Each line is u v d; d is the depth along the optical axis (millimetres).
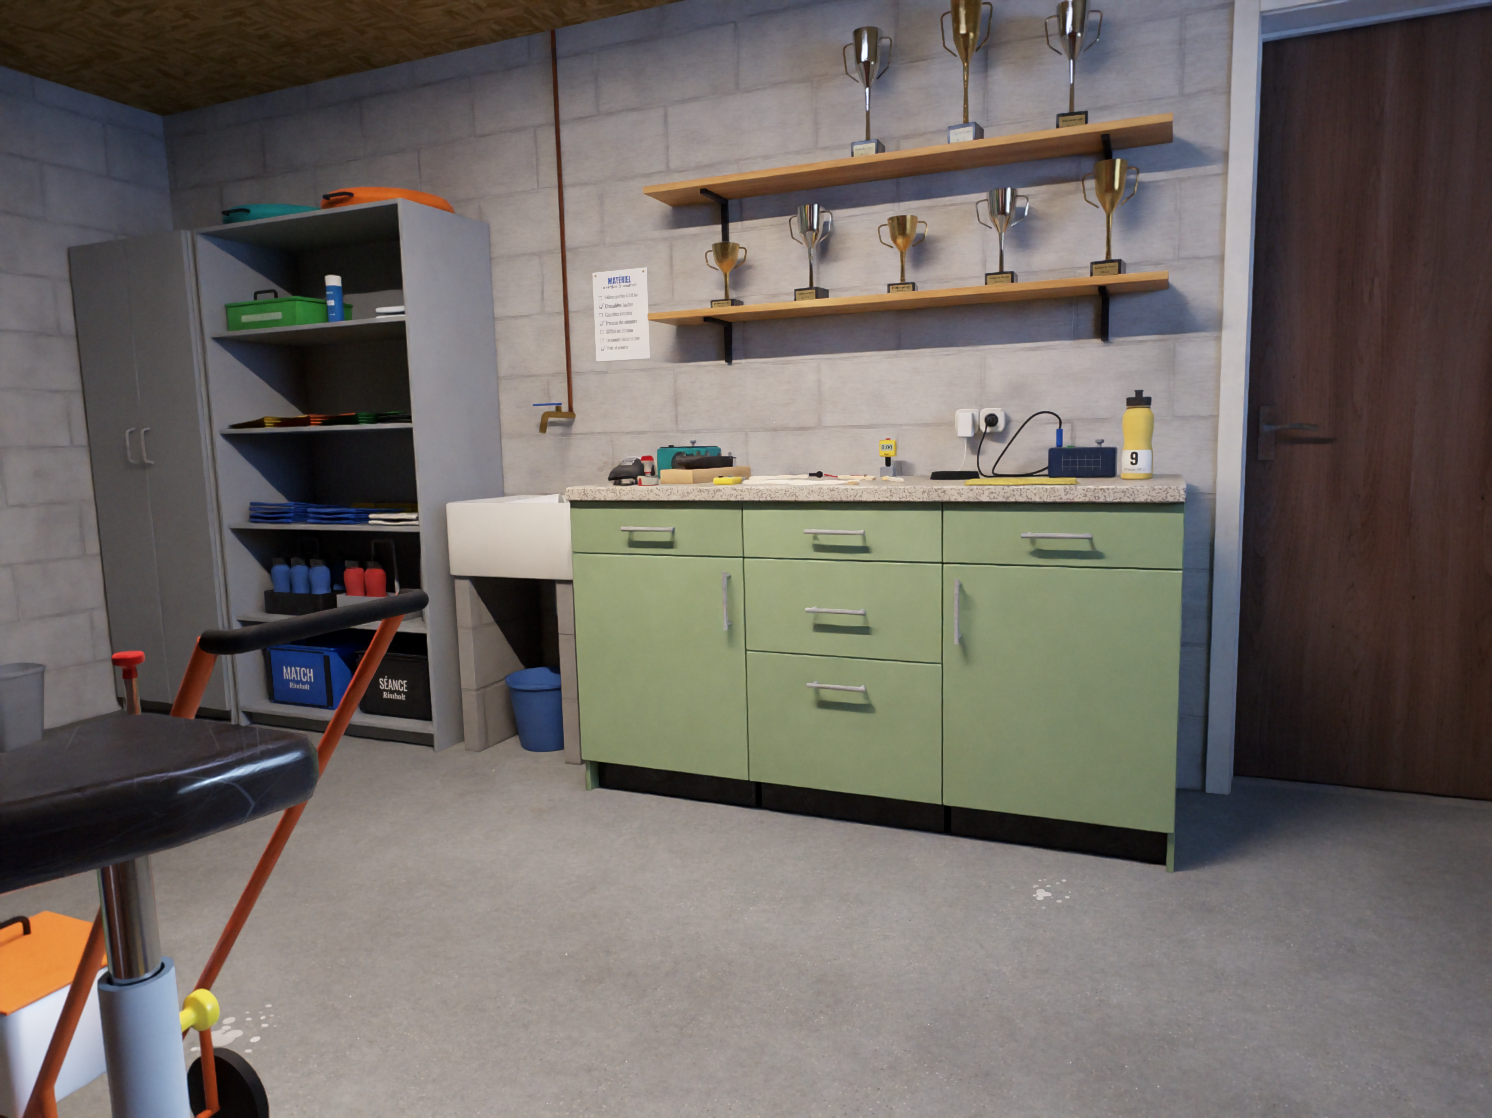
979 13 2618
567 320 3343
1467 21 2429
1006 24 2699
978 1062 1586
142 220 3927
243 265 3573
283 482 3762
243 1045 1678
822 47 2905
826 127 2930
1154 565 2161
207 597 3580
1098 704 2246
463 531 3137
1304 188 2608
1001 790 2360
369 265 3654
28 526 3565
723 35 3019
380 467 3757
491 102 3374
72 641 3721
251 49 3350
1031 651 2290
